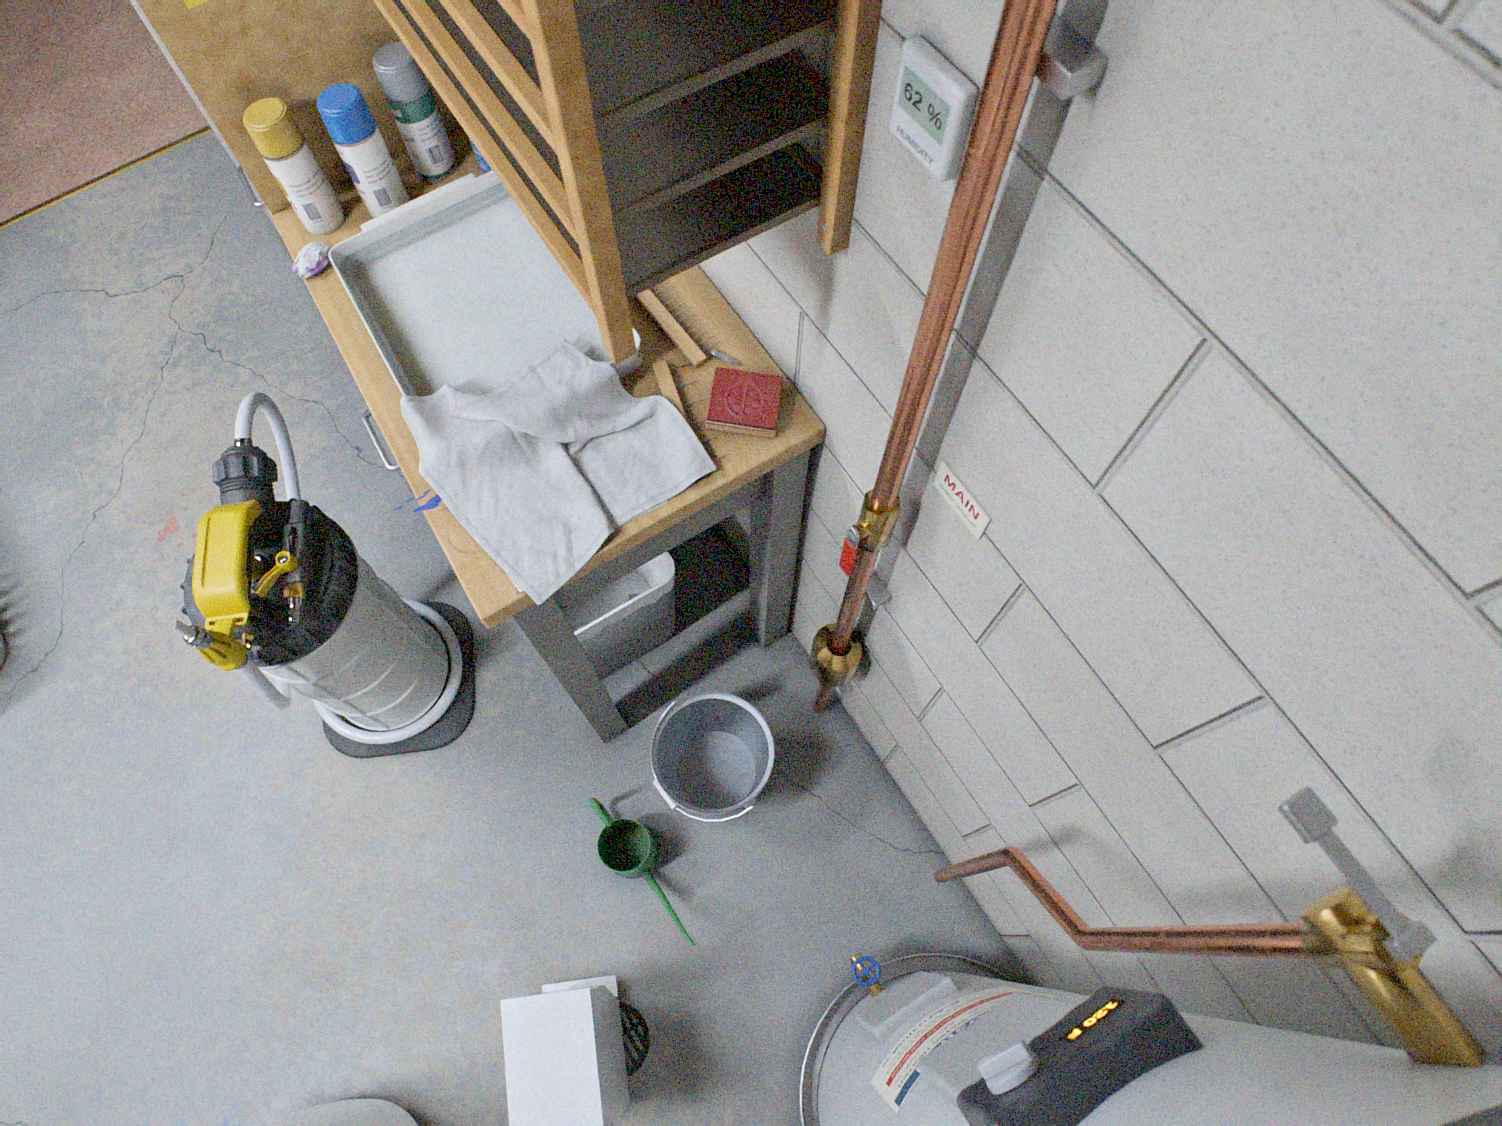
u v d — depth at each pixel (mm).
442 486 1109
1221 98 431
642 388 1178
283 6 1090
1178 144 468
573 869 1767
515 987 1684
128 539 2076
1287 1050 497
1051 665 930
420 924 1731
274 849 1792
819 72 737
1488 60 322
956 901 1725
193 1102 1610
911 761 1624
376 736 1815
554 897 1747
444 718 1865
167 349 2291
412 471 1139
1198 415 561
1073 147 536
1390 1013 426
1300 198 421
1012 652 1001
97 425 2205
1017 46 461
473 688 1908
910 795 1761
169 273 2393
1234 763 718
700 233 791
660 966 1694
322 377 2239
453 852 1784
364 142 1175
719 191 810
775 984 1676
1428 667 494
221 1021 1666
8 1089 1621
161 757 1870
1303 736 623
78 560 2058
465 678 1905
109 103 2677
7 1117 1602
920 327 703
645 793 1823
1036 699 1006
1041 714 1015
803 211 811
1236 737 698
